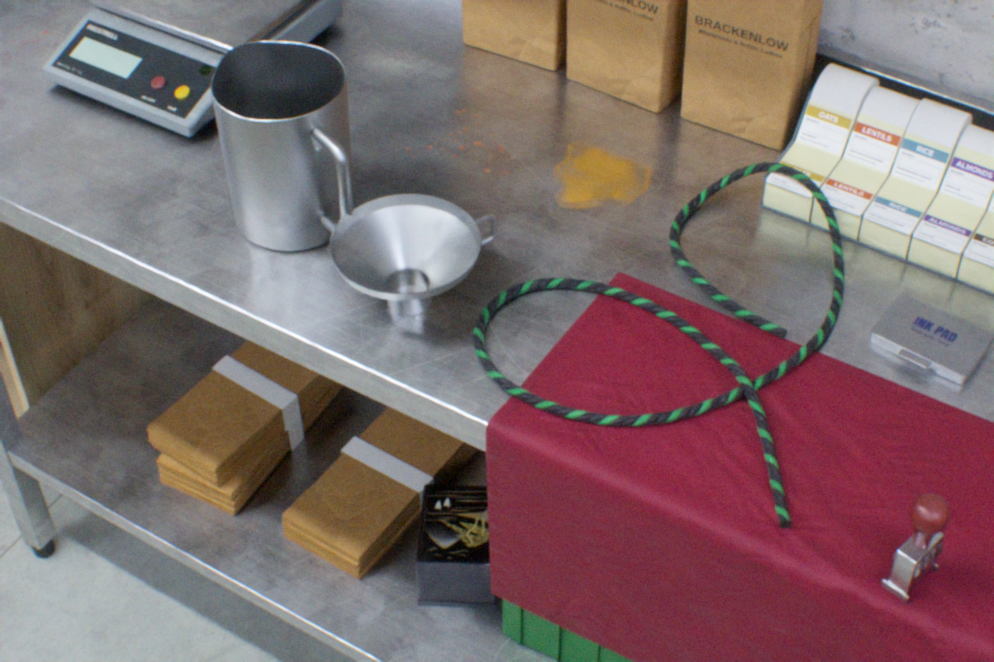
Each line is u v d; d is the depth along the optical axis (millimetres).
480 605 1964
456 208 1479
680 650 1419
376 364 1429
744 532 1280
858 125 1579
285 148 1445
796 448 1350
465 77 1760
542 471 1362
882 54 1677
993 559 1257
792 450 1348
